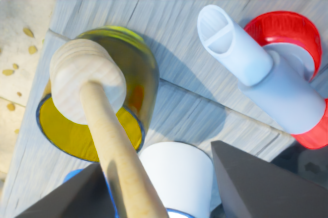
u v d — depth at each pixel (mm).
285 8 293
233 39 248
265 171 51
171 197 373
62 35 347
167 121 399
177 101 377
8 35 1489
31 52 1527
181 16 311
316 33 297
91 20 326
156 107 387
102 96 101
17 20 1434
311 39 282
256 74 260
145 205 56
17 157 486
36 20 1420
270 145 402
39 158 480
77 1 315
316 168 590
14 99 1746
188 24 315
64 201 54
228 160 56
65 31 338
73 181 61
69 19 328
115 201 62
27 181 523
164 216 54
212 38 257
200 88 361
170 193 376
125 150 72
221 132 399
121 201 59
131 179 62
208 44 259
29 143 461
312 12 292
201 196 390
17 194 552
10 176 521
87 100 101
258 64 257
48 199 56
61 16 327
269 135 392
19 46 1520
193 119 391
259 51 257
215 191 475
